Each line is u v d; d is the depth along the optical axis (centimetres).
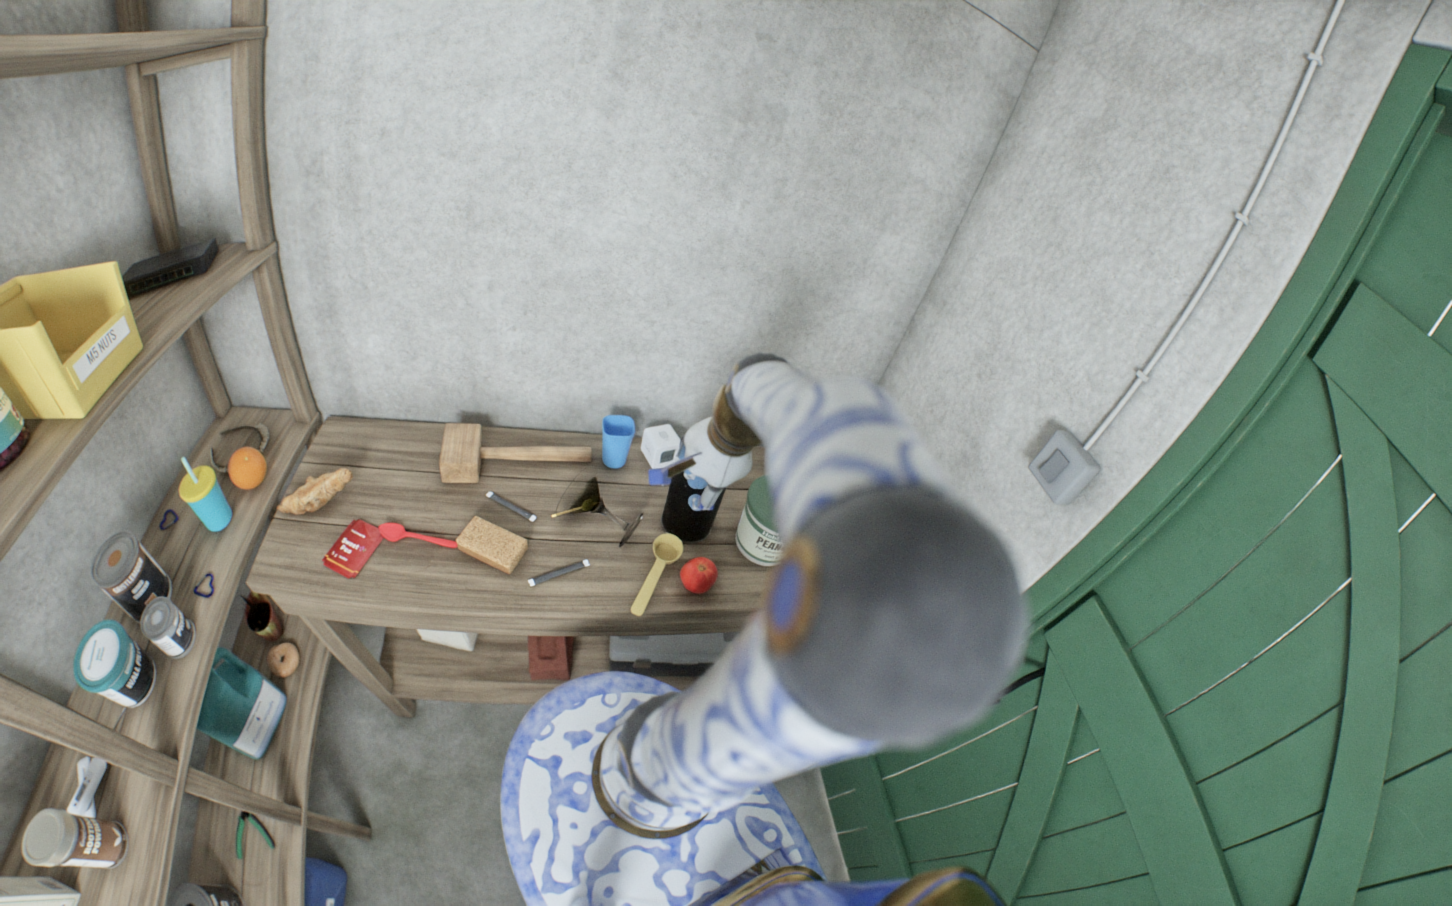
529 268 74.5
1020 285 70.2
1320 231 24.4
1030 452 68.2
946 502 14.8
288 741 62.2
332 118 46.1
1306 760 23.8
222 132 37.7
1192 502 47.5
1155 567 51.9
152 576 37.1
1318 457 30.5
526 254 72.6
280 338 62.8
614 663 114.5
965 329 83.1
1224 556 42.1
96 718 21.5
